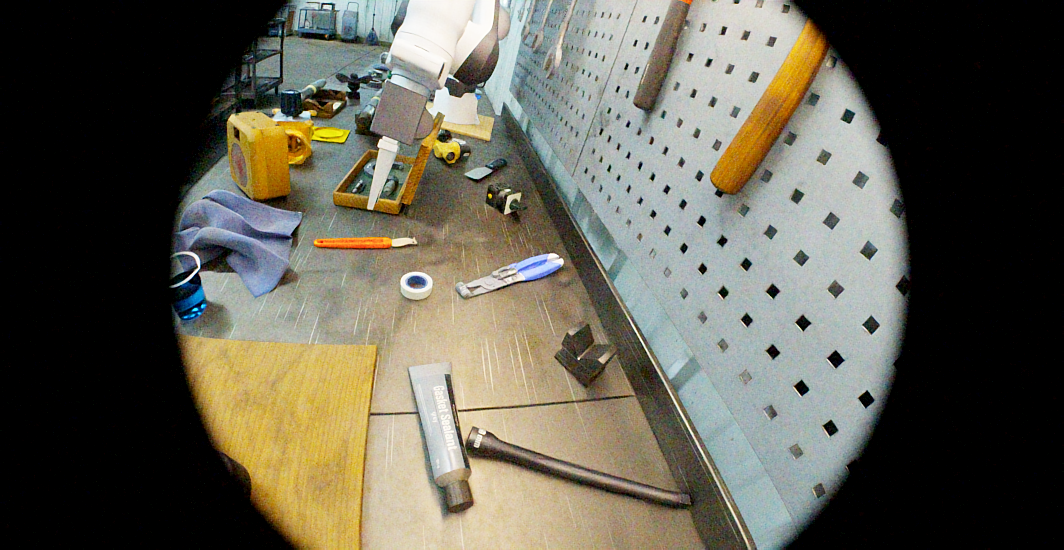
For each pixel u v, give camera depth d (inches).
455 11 15.86
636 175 18.20
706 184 13.50
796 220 9.80
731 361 11.79
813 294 9.17
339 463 10.23
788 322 9.87
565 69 28.95
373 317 15.97
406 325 16.22
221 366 11.07
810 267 9.31
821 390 8.61
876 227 7.46
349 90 44.37
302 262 17.23
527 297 20.52
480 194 29.63
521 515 11.11
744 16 11.41
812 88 9.11
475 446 11.94
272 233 17.21
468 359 15.75
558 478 12.56
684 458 13.37
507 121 49.26
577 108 26.05
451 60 17.44
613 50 21.14
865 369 7.47
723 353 12.17
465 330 17.08
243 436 9.59
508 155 39.93
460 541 9.92
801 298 9.52
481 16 20.94
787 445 9.34
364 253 19.30
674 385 17.01
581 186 24.51
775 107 9.45
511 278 21.10
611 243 24.43
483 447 11.96
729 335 11.99
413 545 9.40
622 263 22.71
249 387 10.97
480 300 19.11
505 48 64.10
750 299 11.27
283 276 16.07
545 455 12.54
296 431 10.49
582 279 23.35
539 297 20.85
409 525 9.84
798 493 8.60
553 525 11.12
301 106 23.91
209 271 14.59
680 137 15.06
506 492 11.62
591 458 13.60
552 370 16.70
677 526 12.08
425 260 20.45
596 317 20.95
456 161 33.96
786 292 10.01
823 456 8.15
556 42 25.84
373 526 9.45
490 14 20.92
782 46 9.99
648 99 16.33
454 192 28.51
